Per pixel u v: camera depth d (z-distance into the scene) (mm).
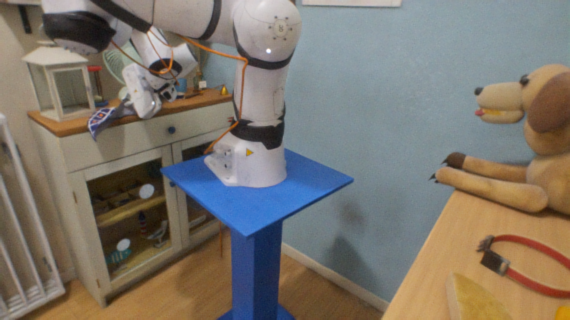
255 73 580
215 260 1573
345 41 1093
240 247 805
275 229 794
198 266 1530
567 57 755
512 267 493
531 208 663
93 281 1239
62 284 1387
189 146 1364
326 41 1139
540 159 686
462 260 537
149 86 1077
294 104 1318
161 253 1423
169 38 1452
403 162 1093
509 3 791
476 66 875
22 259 1240
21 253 1231
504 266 499
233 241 825
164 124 1232
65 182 1051
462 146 959
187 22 526
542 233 623
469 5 843
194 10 514
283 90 643
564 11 735
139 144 1172
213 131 1450
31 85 1098
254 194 657
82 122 1025
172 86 1091
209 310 1305
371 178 1193
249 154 663
